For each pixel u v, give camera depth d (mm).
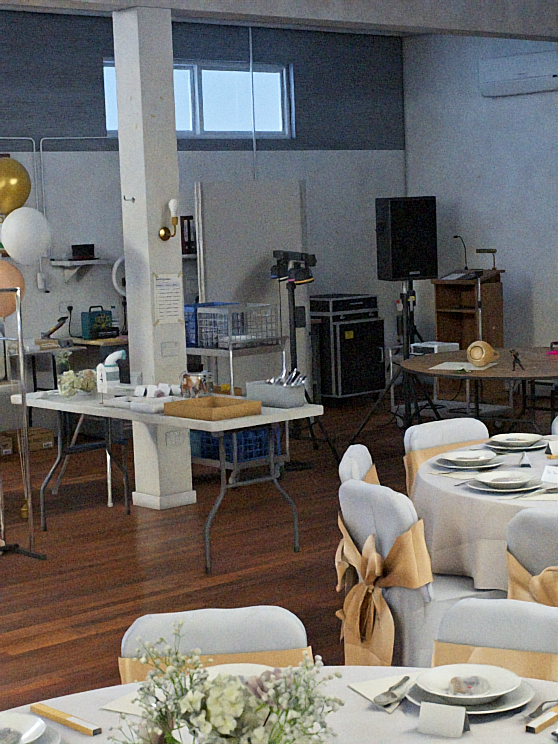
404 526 4612
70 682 5457
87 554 7507
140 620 3344
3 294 8195
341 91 13377
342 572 5415
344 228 13495
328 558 7225
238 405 6913
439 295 12878
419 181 13858
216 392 9395
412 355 11397
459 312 13059
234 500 8756
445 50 13458
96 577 7023
